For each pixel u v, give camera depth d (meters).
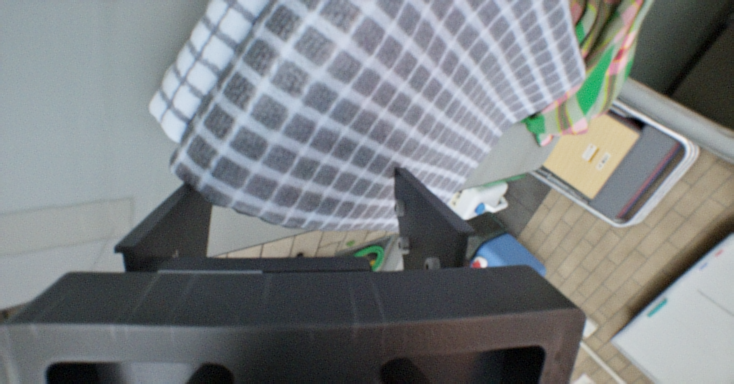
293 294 0.069
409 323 0.062
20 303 0.175
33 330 0.055
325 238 1.750
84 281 0.068
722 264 1.379
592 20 0.292
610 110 1.485
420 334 0.063
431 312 0.065
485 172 0.408
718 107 3.819
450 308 0.066
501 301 0.068
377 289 0.072
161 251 0.097
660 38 2.884
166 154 0.177
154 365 0.074
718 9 3.390
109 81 0.141
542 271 1.868
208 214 0.148
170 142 0.174
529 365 0.074
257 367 0.061
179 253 0.112
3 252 0.155
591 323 1.782
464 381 0.084
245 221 0.238
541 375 0.069
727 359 1.411
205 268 0.084
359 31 0.111
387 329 0.062
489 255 1.875
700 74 3.886
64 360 0.057
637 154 1.431
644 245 1.587
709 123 1.409
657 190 1.435
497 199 2.041
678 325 1.515
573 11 0.292
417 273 0.078
